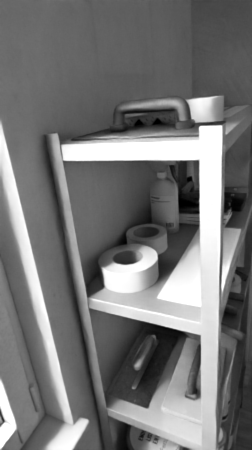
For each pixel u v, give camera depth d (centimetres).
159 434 77.2
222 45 137.0
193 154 46.7
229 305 111.5
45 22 56.8
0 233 60.5
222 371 88.4
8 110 50.9
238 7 129.4
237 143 149.9
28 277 62.0
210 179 46.7
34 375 75.0
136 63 92.2
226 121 66.4
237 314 111.9
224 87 143.0
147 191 108.3
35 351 71.6
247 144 148.1
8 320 63.0
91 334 73.1
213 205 48.1
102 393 80.5
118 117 61.9
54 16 58.8
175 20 119.7
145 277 69.3
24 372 68.6
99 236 80.9
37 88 56.4
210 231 50.0
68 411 75.6
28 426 71.3
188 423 77.0
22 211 55.5
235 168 154.7
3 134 50.4
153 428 77.3
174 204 92.3
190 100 65.6
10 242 60.2
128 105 60.0
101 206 80.6
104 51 75.7
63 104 63.4
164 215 93.8
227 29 133.9
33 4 53.8
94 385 80.6
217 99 65.6
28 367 72.8
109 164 82.5
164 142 47.9
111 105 80.9
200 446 72.2
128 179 93.8
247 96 140.4
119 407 82.7
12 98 51.4
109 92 79.5
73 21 64.0
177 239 92.2
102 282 73.4
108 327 89.9
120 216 91.0
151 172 110.3
